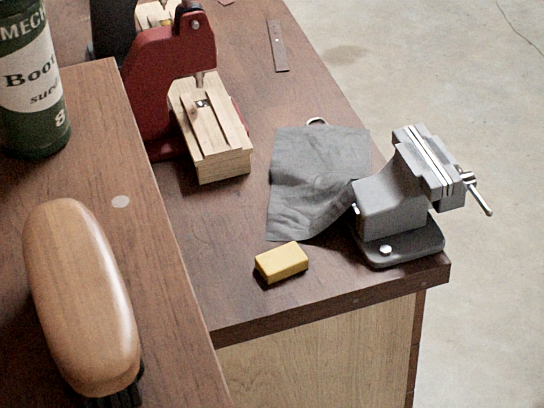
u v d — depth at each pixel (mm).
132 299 667
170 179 1548
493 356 2343
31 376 618
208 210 1488
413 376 1569
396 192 1384
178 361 624
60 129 787
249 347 1371
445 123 3060
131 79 1506
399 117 3092
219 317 1321
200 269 1393
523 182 2830
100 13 1730
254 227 1456
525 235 2661
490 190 2809
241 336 1332
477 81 3229
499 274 2552
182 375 615
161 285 676
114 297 596
